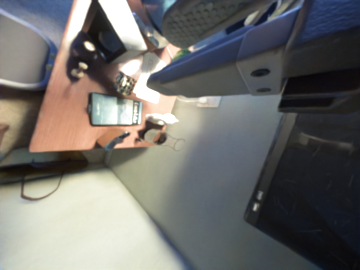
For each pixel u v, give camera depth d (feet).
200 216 1.378
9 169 1.882
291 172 0.740
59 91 0.845
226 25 0.203
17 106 2.037
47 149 0.887
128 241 1.473
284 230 0.710
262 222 0.781
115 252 1.328
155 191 1.942
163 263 1.315
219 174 1.332
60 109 0.877
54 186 2.173
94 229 1.537
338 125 0.657
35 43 1.580
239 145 1.258
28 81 1.628
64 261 1.166
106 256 1.274
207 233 1.291
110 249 1.347
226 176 1.280
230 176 1.255
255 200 0.829
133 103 1.292
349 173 0.604
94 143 1.140
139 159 2.431
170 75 0.171
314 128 0.713
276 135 0.831
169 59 1.570
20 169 1.968
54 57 1.376
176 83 0.175
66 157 2.257
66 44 0.803
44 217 1.563
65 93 0.873
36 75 1.666
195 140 1.633
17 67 1.527
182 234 1.480
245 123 1.262
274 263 0.926
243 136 1.250
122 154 2.966
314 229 0.640
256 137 1.172
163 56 1.477
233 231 1.141
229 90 0.165
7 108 1.964
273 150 0.819
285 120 0.810
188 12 0.198
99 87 1.032
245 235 1.076
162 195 1.826
